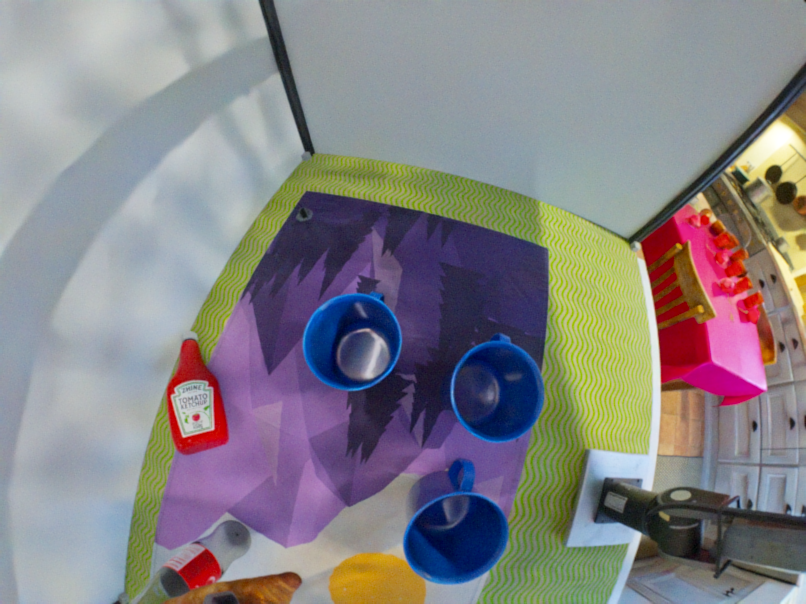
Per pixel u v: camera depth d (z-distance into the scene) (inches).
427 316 14.35
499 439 8.16
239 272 15.70
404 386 12.80
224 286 15.28
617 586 6.72
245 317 14.33
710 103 4.91
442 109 14.18
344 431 11.83
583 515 9.02
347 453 11.39
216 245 14.54
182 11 4.51
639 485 9.06
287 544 9.17
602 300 14.80
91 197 5.58
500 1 6.52
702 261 24.98
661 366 26.23
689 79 4.81
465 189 18.74
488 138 15.18
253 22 8.28
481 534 7.97
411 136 17.11
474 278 15.35
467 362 13.07
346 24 9.51
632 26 4.55
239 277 15.54
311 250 16.25
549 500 10.00
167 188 9.40
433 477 9.87
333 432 11.82
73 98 2.93
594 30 5.85
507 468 10.92
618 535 8.07
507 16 7.18
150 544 7.77
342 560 8.96
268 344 13.64
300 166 20.28
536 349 13.48
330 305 10.45
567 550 8.54
